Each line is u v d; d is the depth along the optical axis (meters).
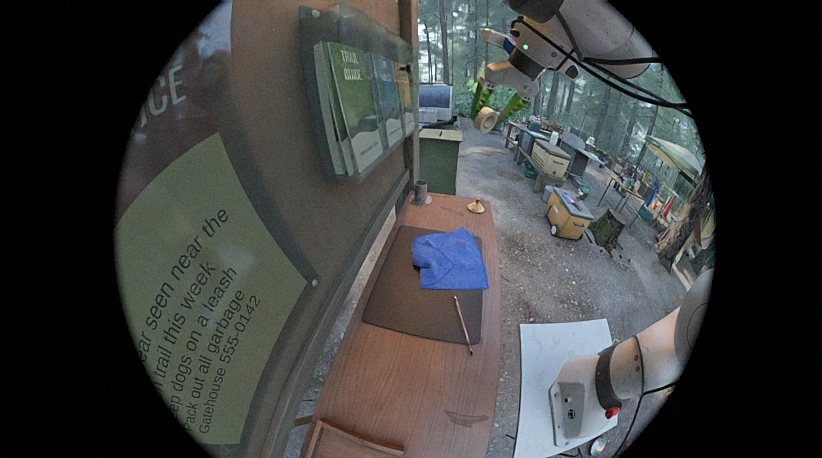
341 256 0.346
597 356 0.172
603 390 0.106
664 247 1.193
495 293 0.409
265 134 0.133
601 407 0.093
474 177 2.888
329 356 1.013
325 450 0.144
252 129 0.115
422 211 0.649
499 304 0.386
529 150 2.786
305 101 0.170
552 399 0.190
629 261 1.420
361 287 1.443
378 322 0.361
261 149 0.135
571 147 2.887
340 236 0.333
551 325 0.319
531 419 0.177
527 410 0.194
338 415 0.211
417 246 0.501
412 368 0.293
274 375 0.159
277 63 0.103
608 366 0.124
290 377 0.186
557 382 0.213
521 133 3.122
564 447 0.095
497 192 2.545
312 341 0.239
